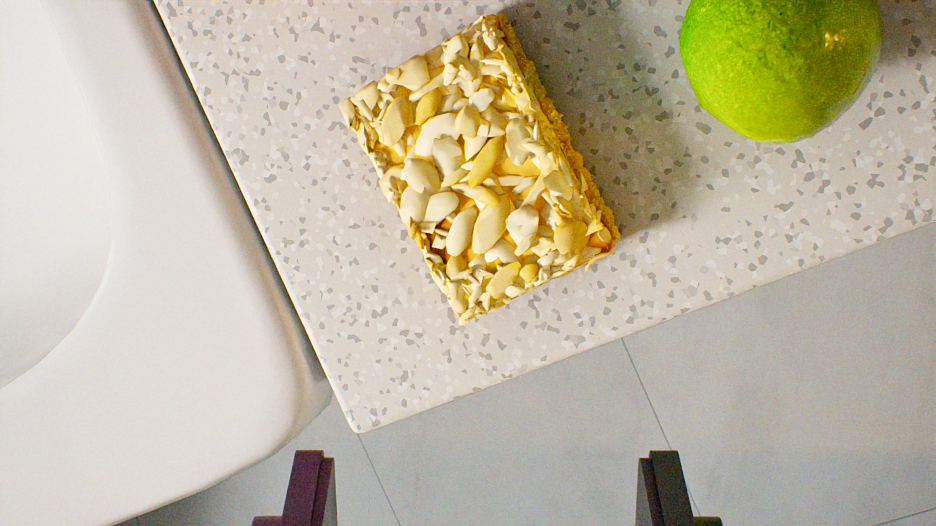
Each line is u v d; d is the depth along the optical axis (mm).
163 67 476
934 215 402
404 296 465
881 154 403
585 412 1382
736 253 424
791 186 414
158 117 481
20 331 676
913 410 1273
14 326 682
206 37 468
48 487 535
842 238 412
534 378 1393
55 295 674
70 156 666
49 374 524
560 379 1383
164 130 482
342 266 470
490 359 460
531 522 1431
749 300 1301
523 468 1420
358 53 451
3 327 687
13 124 675
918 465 1283
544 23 428
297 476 262
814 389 1299
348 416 484
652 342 1342
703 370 1331
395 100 430
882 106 400
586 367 1371
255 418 496
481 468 1436
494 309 440
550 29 428
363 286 469
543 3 426
